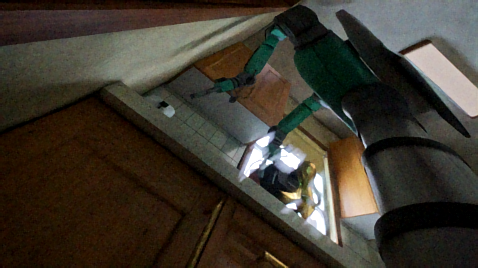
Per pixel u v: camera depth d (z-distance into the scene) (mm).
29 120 310
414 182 169
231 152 1066
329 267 466
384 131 248
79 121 347
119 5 154
